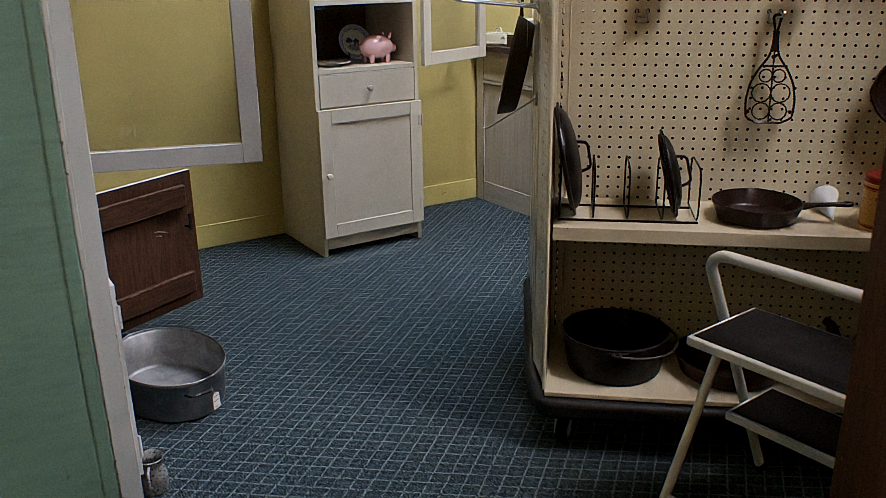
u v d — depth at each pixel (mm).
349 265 3273
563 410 1916
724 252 1495
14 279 844
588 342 2140
